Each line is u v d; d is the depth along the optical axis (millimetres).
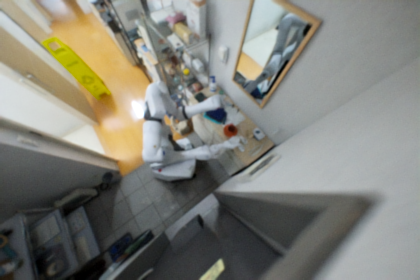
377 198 102
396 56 460
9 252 1039
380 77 515
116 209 1885
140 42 1903
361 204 97
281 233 264
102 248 1720
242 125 1328
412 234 70
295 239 219
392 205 90
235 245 529
